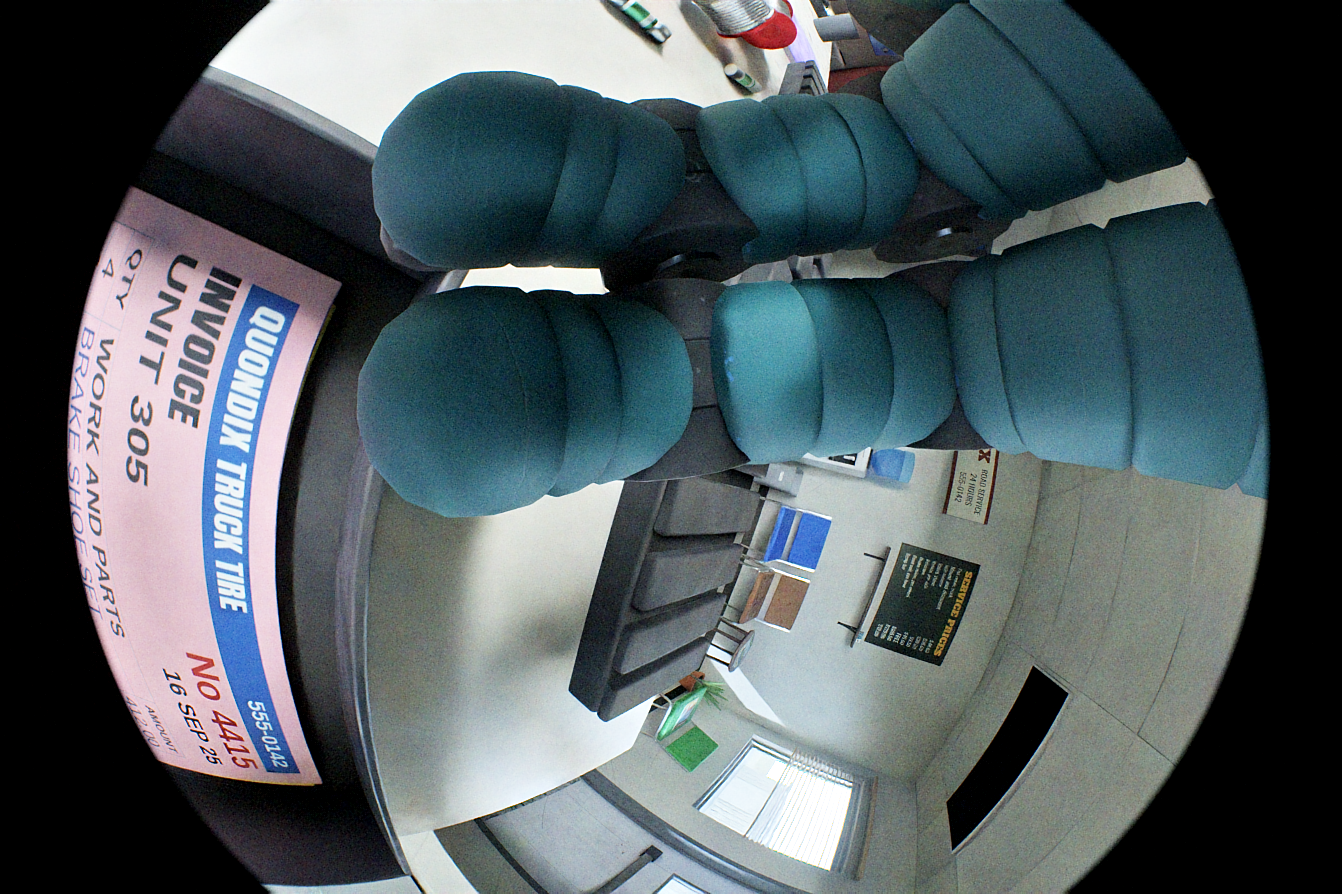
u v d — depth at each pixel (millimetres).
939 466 2341
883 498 2570
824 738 2123
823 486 2908
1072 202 753
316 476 66
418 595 102
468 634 122
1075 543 1016
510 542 136
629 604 168
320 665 62
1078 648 629
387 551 91
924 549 2233
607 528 184
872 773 1694
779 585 2747
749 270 183
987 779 672
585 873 726
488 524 126
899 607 2212
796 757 2034
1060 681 640
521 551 141
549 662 165
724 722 2454
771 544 2505
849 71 1101
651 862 898
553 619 163
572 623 175
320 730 53
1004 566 1770
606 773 1519
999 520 1903
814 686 2377
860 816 1153
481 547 124
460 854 525
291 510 59
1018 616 1454
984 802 537
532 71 75
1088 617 655
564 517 158
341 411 71
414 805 83
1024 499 1793
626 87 112
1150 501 397
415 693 99
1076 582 884
